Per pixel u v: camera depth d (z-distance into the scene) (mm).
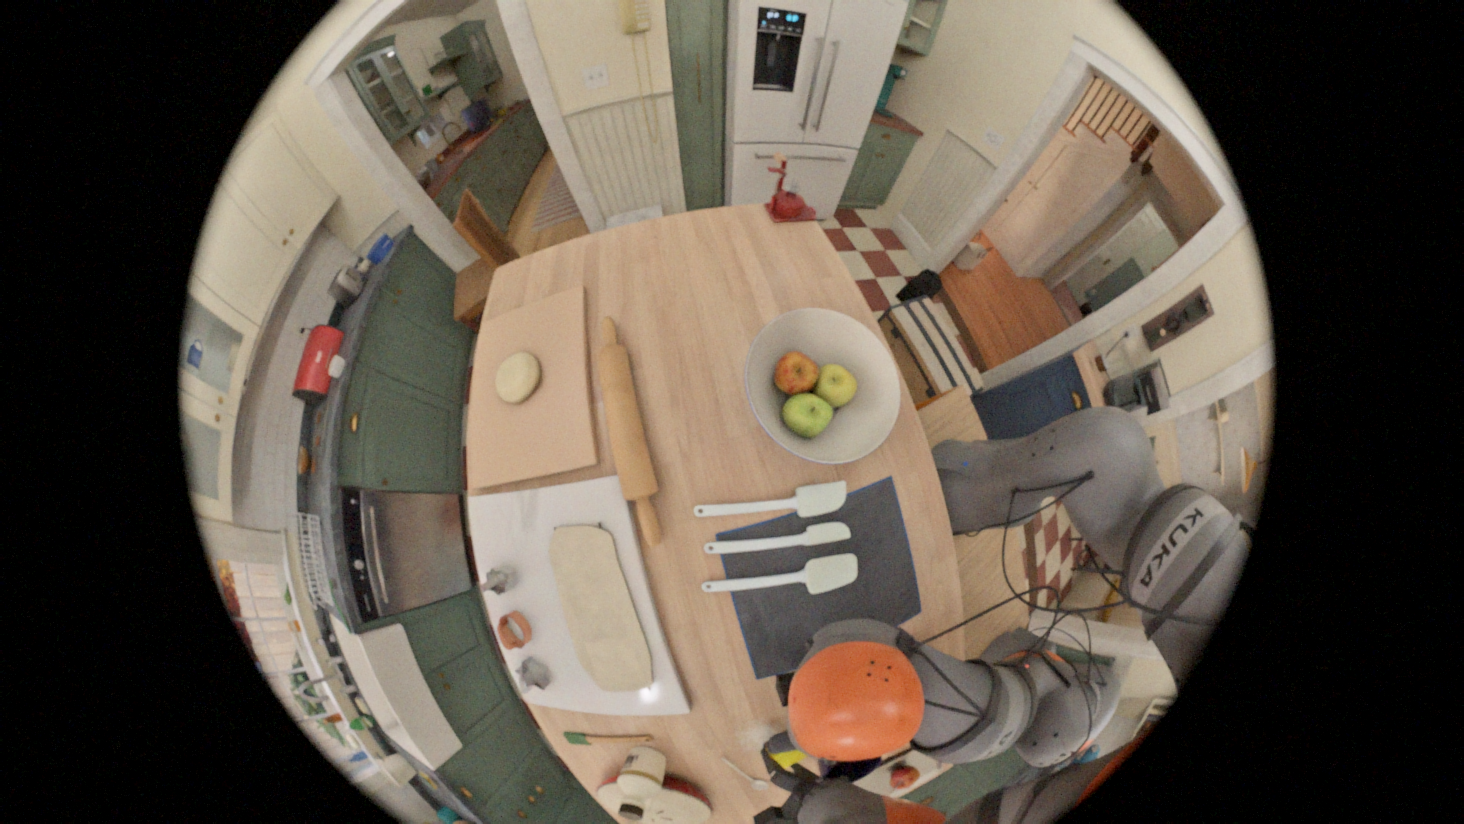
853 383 377
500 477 368
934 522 373
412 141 738
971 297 1750
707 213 615
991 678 92
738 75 782
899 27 424
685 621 322
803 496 383
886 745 64
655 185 1303
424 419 942
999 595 362
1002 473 295
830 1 372
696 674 286
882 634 180
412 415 860
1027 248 1692
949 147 1062
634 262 550
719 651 304
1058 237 1258
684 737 227
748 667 293
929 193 1430
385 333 709
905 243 1875
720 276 537
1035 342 1645
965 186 1113
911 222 1730
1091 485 130
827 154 1289
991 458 339
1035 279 2016
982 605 360
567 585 309
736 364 468
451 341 1224
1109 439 118
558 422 406
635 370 461
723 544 360
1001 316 1709
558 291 524
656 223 599
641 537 367
